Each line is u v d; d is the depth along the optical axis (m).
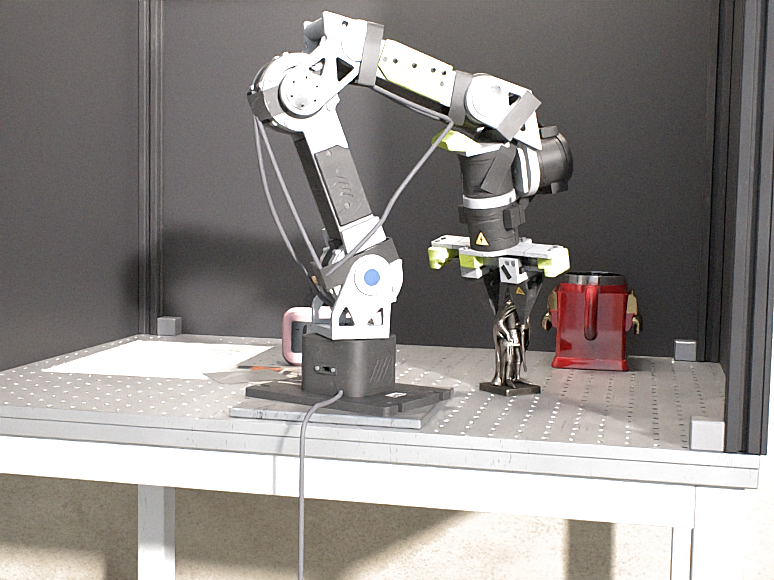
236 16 1.700
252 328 1.732
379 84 1.180
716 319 1.547
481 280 1.268
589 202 1.603
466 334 1.658
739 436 1.006
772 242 0.981
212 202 1.731
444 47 1.633
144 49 1.706
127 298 1.703
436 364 1.493
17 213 1.396
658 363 1.537
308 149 1.134
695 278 1.578
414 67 1.150
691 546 1.044
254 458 1.116
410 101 1.149
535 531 1.807
